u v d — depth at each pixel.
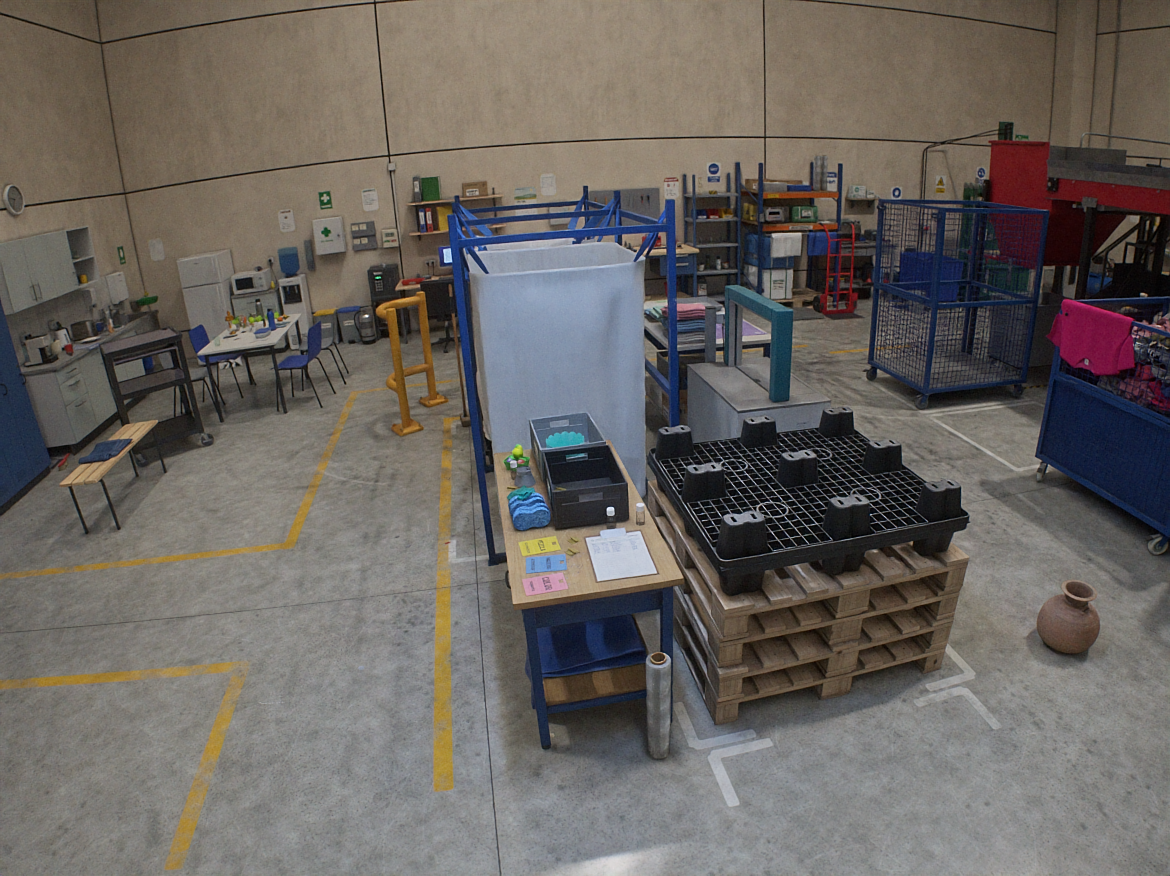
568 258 4.460
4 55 5.242
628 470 4.126
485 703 2.873
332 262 8.898
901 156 9.862
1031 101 9.880
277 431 6.062
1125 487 3.702
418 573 3.838
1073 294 6.757
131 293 8.072
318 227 8.545
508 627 3.363
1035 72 9.695
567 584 2.379
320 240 8.614
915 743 2.502
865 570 2.650
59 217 6.385
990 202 5.974
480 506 4.561
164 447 5.843
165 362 6.288
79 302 6.771
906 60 9.283
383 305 5.838
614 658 2.760
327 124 8.202
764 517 2.694
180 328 8.763
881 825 2.174
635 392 3.892
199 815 2.269
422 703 2.876
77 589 3.691
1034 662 2.837
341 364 8.059
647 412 6.034
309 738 2.671
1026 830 2.058
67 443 5.720
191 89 7.640
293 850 2.159
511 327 3.565
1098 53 9.221
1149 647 2.809
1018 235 5.999
